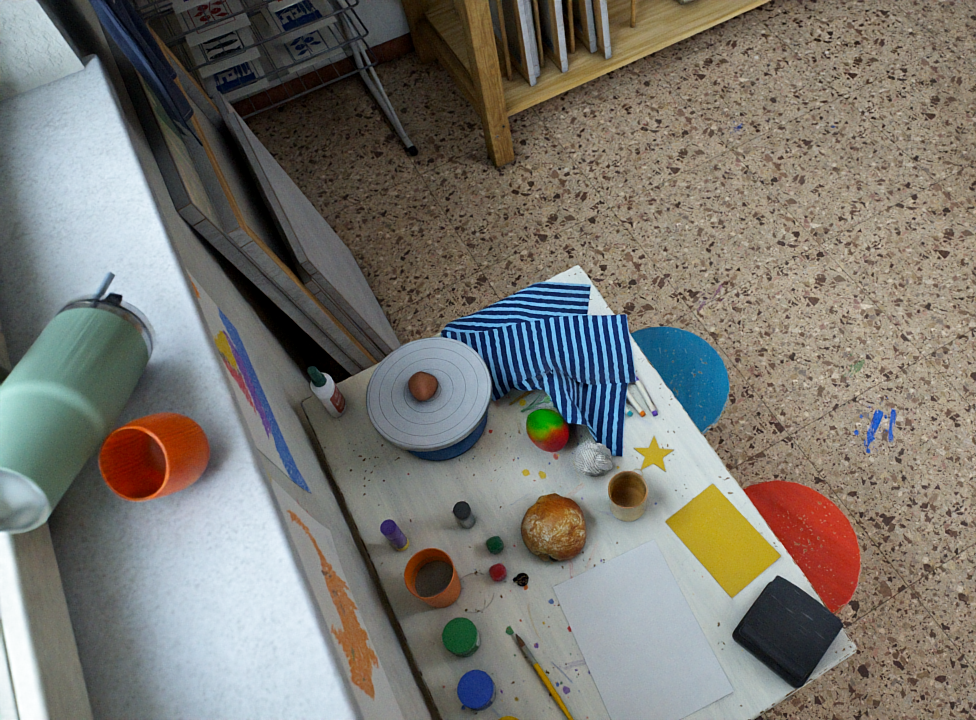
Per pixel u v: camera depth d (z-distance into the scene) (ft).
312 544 3.051
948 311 6.464
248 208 5.158
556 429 4.060
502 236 7.103
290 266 5.365
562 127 7.726
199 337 2.782
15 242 3.046
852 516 5.673
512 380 4.375
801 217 7.022
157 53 4.261
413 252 7.069
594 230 7.078
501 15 6.675
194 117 4.749
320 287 5.039
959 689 5.081
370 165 7.619
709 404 5.156
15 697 1.909
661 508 4.082
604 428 4.316
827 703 5.083
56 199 3.145
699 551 3.958
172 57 5.229
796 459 5.909
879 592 5.404
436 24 7.717
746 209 7.100
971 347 6.290
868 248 6.817
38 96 3.452
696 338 5.406
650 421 4.327
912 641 5.238
